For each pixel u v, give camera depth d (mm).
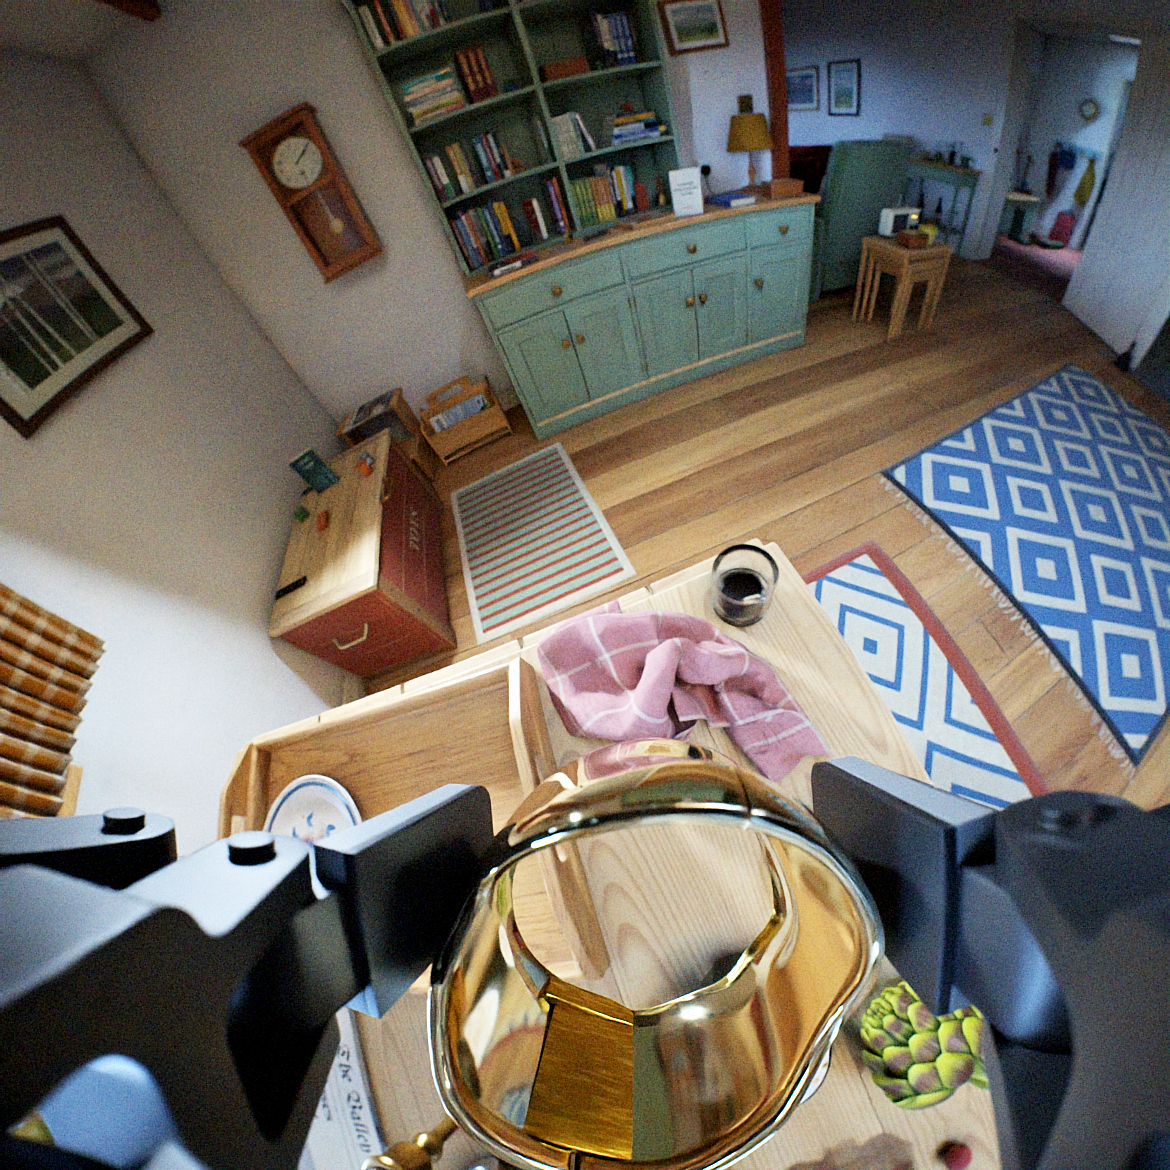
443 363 1842
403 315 1587
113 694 478
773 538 1282
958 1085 74
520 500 1683
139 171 624
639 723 307
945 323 1776
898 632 986
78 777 336
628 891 274
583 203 1308
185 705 640
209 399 986
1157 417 1004
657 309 1555
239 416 1126
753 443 1553
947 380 1504
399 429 2029
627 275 1396
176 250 853
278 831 342
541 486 1700
